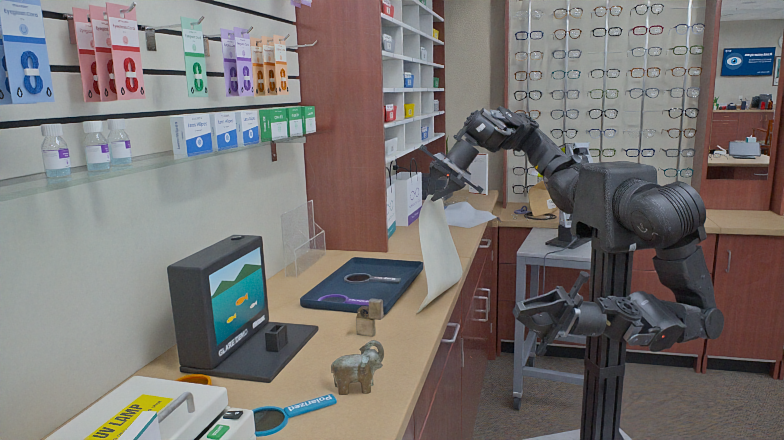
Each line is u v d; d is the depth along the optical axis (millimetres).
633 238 1065
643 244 1071
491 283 2761
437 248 1263
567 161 1280
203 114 1055
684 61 2778
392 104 1761
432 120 2374
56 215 802
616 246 1058
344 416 828
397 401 865
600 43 2860
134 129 955
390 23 1709
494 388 2623
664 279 1006
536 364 2840
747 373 2669
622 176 1056
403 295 1318
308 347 1059
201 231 1160
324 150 1650
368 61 1556
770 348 2558
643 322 931
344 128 1619
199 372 961
